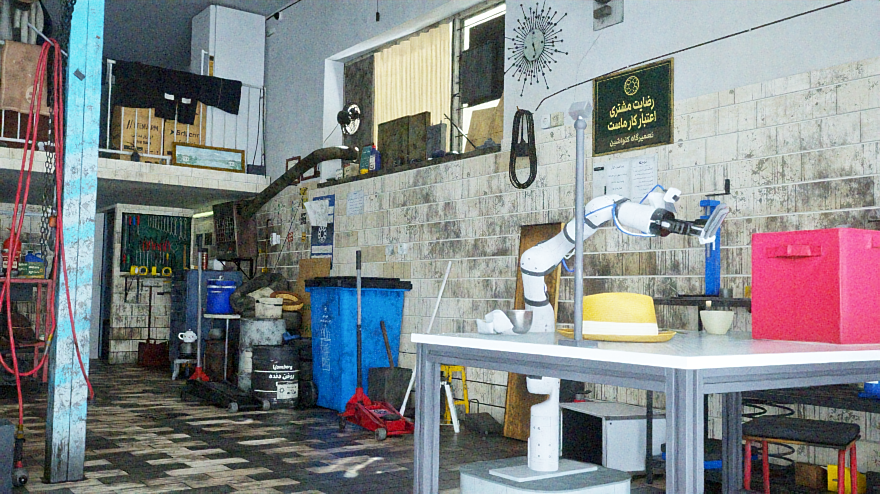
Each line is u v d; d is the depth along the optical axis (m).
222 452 4.532
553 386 2.690
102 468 4.072
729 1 4.281
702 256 4.310
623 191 4.759
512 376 5.217
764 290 2.215
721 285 4.209
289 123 8.456
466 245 5.935
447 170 6.167
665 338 1.972
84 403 3.837
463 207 5.986
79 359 3.730
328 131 7.886
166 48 10.318
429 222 6.322
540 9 5.452
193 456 4.407
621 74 4.816
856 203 3.674
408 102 7.037
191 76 8.331
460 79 6.528
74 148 3.851
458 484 3.862
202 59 8.567
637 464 4.047
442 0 6.365
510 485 2.511
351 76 7.883
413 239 6.487
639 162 4.674
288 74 8.532
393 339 6.330
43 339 7.716
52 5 8.860
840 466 2.861
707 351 1.653
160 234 10.268
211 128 8.572
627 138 4.755
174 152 8.196
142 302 10.133
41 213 10.407
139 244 10.108
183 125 8.342
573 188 5.094
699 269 4.321
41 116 7.598
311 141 8.037
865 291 2.069
